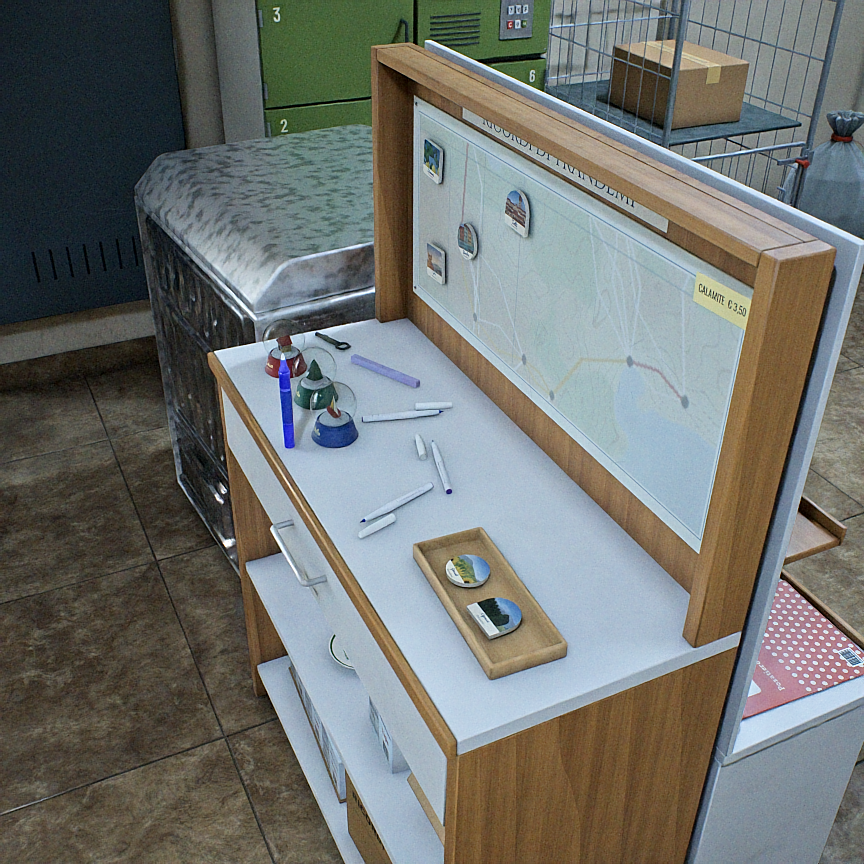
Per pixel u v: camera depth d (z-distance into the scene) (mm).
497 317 1546
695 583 1140
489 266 1531
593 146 1185
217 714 2180
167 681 2257
